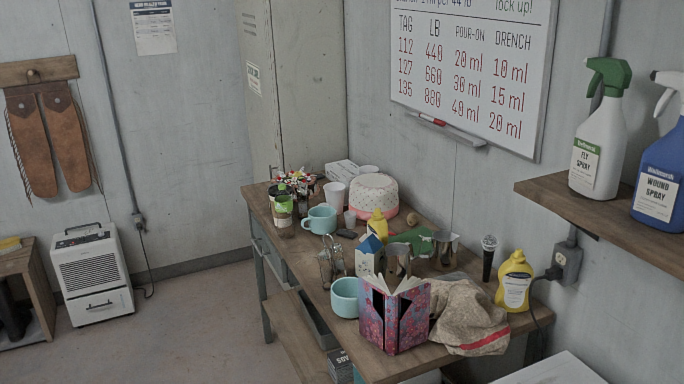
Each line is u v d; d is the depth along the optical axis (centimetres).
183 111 287.8
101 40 256.9
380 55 202.8
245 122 305.4
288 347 219.3
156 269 316.3
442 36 159.2
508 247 152.6
